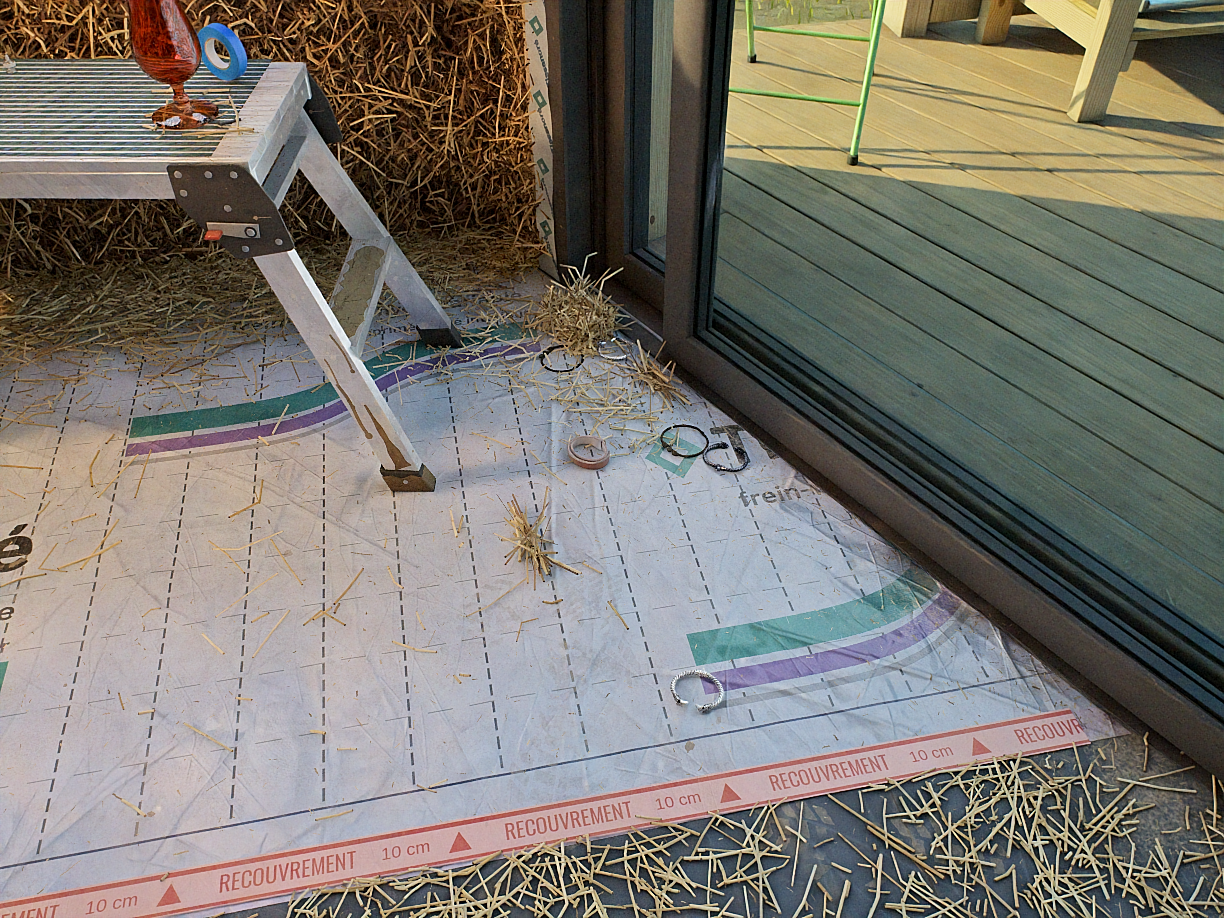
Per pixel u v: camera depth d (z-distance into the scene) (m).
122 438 1.633
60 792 1.185
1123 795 1.178
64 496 1.538
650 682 1.292
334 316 1.408
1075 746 1.220
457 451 1.609
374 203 1.938
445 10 1.809
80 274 1.953
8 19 1.634
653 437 1.630
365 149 1.865
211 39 1.380
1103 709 1.262
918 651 1.325
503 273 1.969
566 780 1.193
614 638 1.342
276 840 1.141
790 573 1.423
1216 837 1.141
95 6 1.619
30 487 1.552
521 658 1.317
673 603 1.385
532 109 1.780
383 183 1.932
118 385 1.733
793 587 1.404
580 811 1.163
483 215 1.990
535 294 1.928
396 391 1.718
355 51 1.770
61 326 1.845
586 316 1.776
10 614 1.374
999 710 1.260
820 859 1.123
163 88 1.395
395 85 1.813
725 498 1.530
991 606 1.377
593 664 1.312
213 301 1.907
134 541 1.470
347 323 1.464
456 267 1.988
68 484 1.557
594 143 1.797
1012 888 1.099
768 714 1.257
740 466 1.570
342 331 1.417
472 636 1.345
